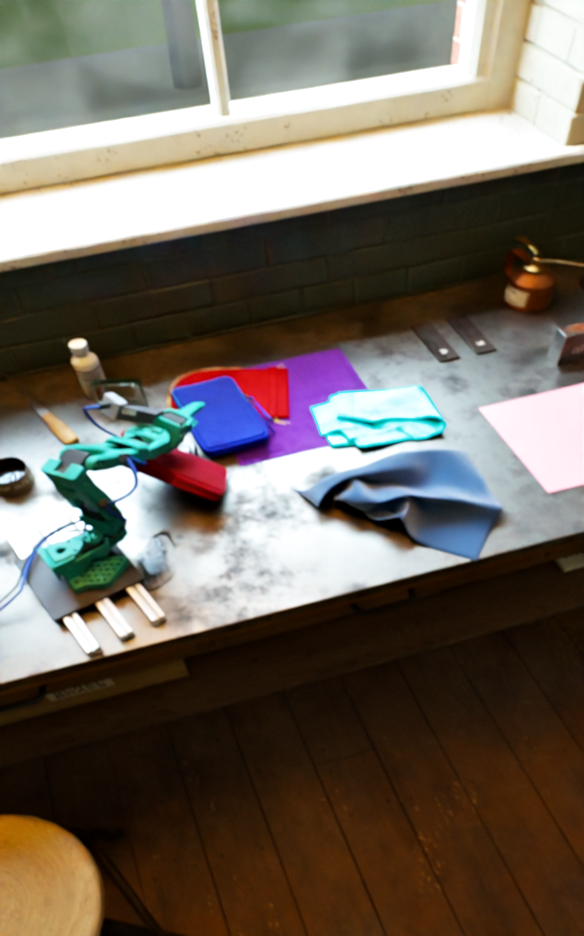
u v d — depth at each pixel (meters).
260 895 1.646
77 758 1.862
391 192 1.376
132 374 1.493
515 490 1.258
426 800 1.758
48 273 1.352
